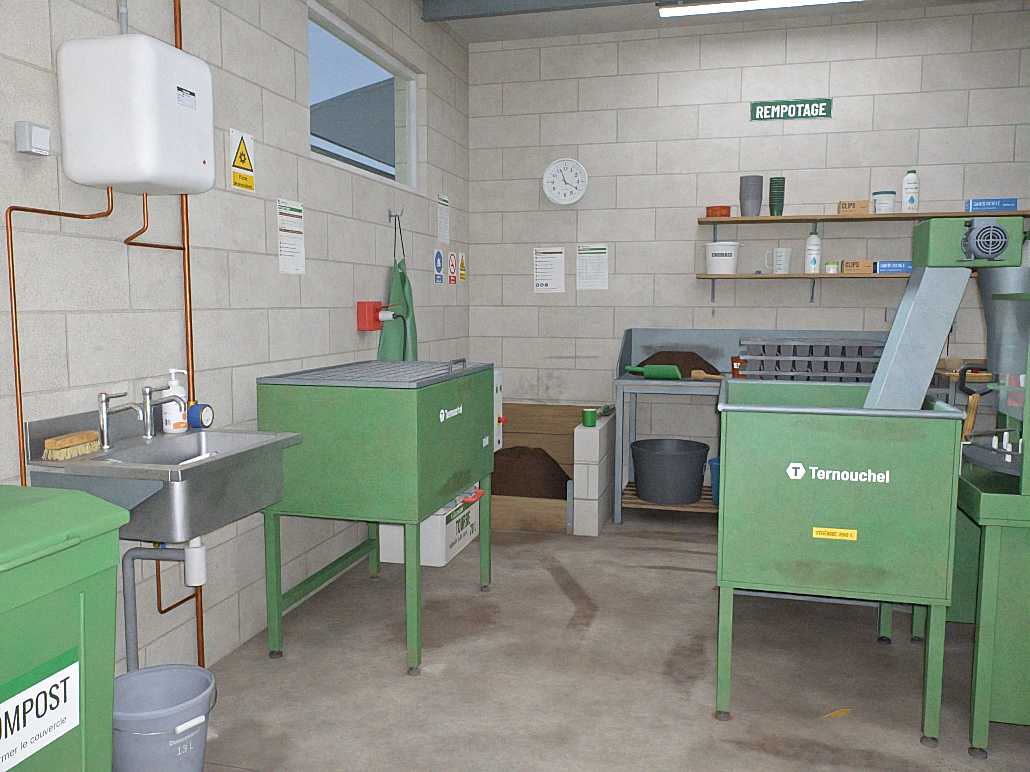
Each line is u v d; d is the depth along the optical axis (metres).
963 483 2.463
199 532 2.159
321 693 2.748
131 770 2.105
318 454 2.878
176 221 2.696
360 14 3.954
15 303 2.070
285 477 2.920
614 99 5.330
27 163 2.123
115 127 2.141
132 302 2.509
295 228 3.425
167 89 2.184
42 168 2.170
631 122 5.316
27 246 2.131
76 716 1.505
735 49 5.115
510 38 5.425
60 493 1.574
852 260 4.856
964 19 4.784
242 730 2.510
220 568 2.986
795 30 5.018
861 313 5.079
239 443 2.607
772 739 2.467
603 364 5.515
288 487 2.921
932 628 2.394
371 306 3.986
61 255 2.239
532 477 4.913
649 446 5.202
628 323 5.447
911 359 2.614
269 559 2.980
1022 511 2.268
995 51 4.760
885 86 4.923
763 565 2.489
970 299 4.918
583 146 5.409
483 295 5.680
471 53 5.537
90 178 2.196
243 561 3.127
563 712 2.626
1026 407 2.243
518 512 4.694
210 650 2.942
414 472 2.792
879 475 2.380
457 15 4.646
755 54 5.088
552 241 5.522
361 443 2.832
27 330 2.138
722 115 5.172
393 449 2.804
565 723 2.558
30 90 2.126
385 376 3.097
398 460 2.803
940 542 2.356
